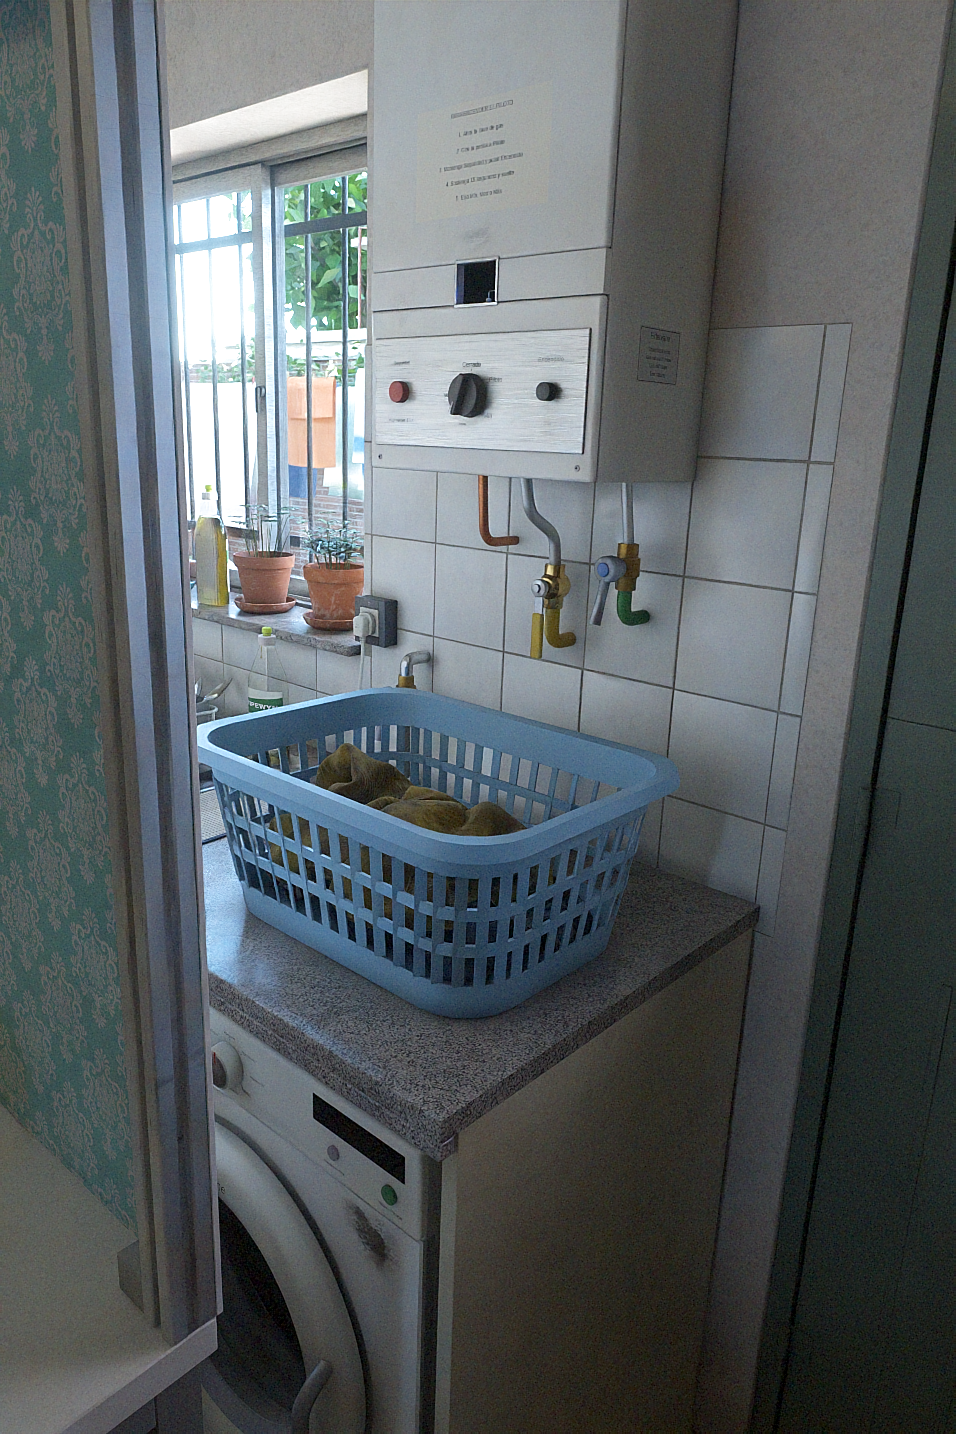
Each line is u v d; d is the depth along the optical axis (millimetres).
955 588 1074
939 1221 1218
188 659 637
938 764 1120
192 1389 790
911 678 1123
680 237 1118
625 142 1013
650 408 1144
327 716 1354
